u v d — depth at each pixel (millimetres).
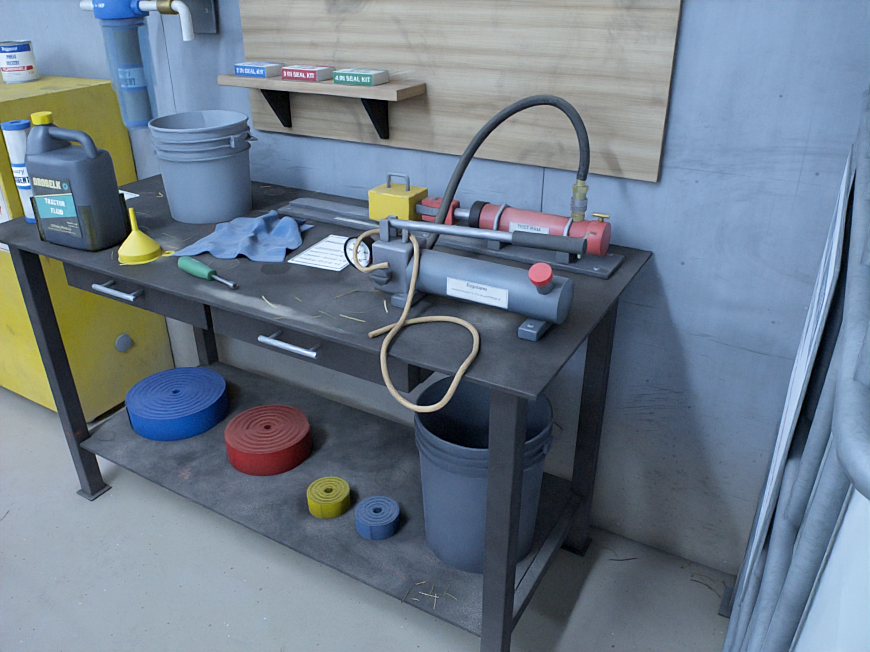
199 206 1723
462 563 1584
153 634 1672
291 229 1625
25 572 1840
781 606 404
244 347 2449
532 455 1460
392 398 2182
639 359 1698
